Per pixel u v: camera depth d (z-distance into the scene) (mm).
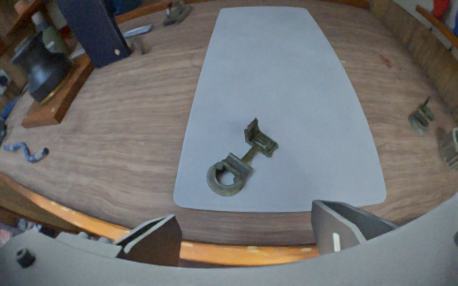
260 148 167
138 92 248
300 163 161
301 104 195
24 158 224
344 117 180
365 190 138
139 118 220
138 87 254
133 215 156
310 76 217
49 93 258
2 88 350
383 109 184
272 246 126
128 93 251
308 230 134
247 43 270
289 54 245
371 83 209
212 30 318
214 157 174
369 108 188
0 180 358
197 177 166
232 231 142
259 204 147
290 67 229
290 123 184
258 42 269
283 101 200
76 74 291
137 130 210
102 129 221
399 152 153
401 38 269
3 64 336
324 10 347
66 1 171
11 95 422
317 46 253
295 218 141
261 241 135
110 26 248
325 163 157
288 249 116
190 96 227
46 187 182
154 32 360
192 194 158
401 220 118
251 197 151
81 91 287
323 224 67
